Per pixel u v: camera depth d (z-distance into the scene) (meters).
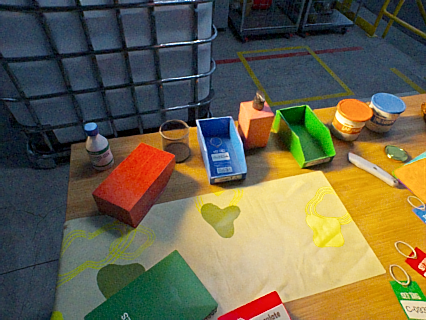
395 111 0.920
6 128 2.107
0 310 1.346
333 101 2.572
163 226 0.705
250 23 3.249
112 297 0.581
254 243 0.689
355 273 0.655
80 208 0.727
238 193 0.784
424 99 1.142
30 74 1.459
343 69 2.957
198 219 0.723
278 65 2.942
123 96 1.716
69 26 1.365
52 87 1.540
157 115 1.895
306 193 0.798
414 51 5.823
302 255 0.676
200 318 0.565
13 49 1.363
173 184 0.793
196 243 0.680
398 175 0.855
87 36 1.398
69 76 1.529
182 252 0.664
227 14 3.199
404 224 0.751
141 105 1.801
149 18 1.458
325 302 0.611
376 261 0.678
